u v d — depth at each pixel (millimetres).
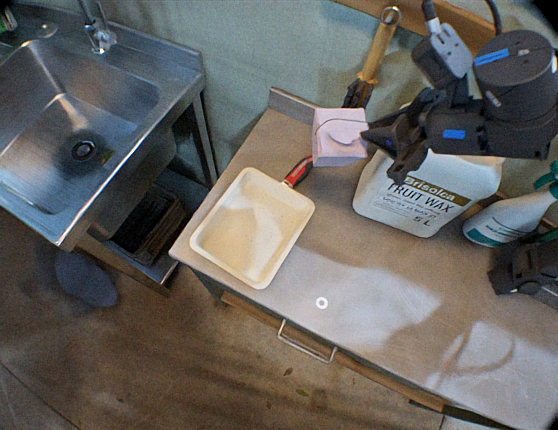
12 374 1181
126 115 932
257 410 1208
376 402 1240
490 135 247
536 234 601
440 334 555
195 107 825
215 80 772
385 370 550
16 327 1260
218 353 1287
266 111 739
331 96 643
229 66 707
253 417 1196
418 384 520
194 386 1229
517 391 515
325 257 602
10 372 1183
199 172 1324
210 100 854
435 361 535
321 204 648
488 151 273
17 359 1207
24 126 924
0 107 816
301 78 640
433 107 295
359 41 507
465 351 544
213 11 589
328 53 558
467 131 267
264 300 563
